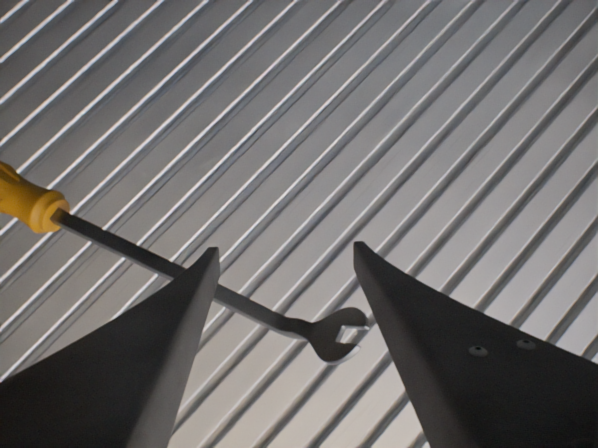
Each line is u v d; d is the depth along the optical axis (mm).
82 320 437
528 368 82
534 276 454
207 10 510
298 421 425
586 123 497
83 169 463
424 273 452
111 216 455
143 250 182
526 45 512
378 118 480
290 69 487
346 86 492
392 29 498
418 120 480
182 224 455
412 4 504
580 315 449
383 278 131
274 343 437
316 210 461
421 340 95
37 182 459
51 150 478
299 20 497
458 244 458
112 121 472
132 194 459
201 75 484
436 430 83
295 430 424
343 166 470
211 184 475
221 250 452
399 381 434
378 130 477
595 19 520
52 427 70
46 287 445
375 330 441
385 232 459
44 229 188
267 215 469
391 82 487
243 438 422
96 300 440
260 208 460
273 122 489
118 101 476
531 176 472
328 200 468
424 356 90
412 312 108
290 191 473
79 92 477
